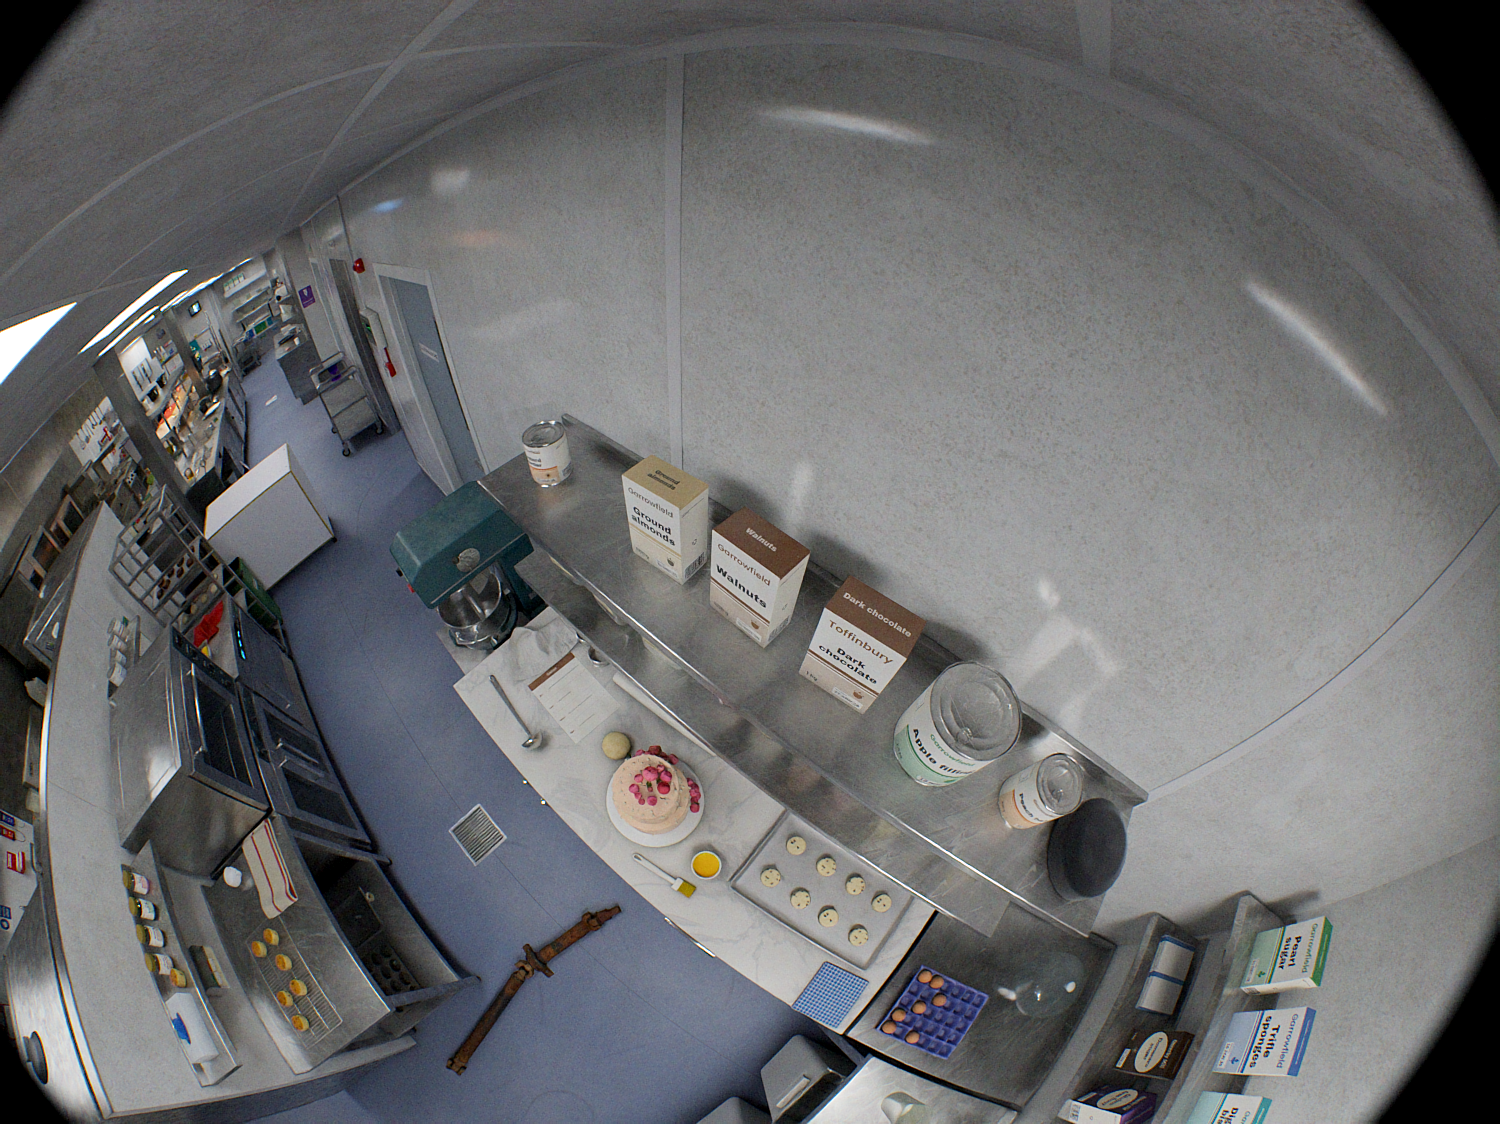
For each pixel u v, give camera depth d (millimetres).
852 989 958
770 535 691
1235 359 218
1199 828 474
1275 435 213
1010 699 583
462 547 1536
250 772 1067
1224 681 371
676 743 1482
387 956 1251
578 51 344
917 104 281
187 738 773
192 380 3137
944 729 558
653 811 1100
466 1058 1074
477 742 2256
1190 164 137
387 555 3046
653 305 727
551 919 1712
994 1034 779
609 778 1390
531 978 1493
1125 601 463
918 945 1042
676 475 767
